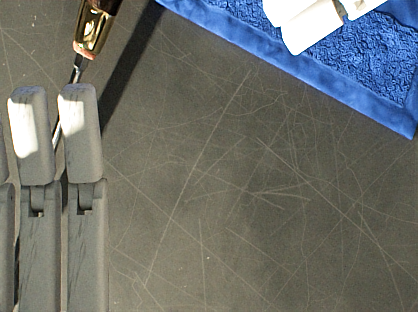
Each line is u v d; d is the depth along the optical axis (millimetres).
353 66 369
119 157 399
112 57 398
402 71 365
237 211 388
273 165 383
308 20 325
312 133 379
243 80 385
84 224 260
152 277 399
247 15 379
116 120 399
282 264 385
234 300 390
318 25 325
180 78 391
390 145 372
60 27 403
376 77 367
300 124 380
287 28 331
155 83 394
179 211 394
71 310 256
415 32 363
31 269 259
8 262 264
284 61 376
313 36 330
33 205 265
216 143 389
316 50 373
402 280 373
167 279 397
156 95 394
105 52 398
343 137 376
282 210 383
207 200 391
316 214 380
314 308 382
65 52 403
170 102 393
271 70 382
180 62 391
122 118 398
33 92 252
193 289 394
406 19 364
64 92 250
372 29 367
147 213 398
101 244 259
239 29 380
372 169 374
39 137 254
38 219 261
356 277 377
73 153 255
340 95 371
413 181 370
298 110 380
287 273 384
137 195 398
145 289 400
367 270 376
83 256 258
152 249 398
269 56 377
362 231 376
